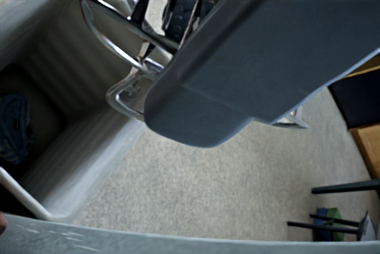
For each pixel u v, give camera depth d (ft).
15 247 0.988
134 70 0.385
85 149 2.452
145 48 0.398
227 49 0.222
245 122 0.311
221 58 0.228
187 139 0.339
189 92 0.279
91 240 0.716
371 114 8.776
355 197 9.191
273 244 0.411
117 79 2.762
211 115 0.303
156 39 0.277
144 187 4.248
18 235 1.063
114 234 0.676
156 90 0.296
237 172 5.574
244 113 0.278
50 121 3.516
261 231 5.745
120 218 3.919
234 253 0.439
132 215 4.042
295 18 0.193
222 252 0.454
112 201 3.892
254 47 0.218
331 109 8.937
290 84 0.245
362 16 0.184
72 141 2.918
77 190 1.896
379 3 0.175
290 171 6.769
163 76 0.291
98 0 0.243
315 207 7.293
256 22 0.199
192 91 0.277
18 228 1.125
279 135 6.711
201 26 0.246
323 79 0.237
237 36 0.212
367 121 8.993
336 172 8.444
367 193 10.033
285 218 6.347
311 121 7.878
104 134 2.440
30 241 0.945
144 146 4.373
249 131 6.018
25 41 2.862
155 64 0.411
